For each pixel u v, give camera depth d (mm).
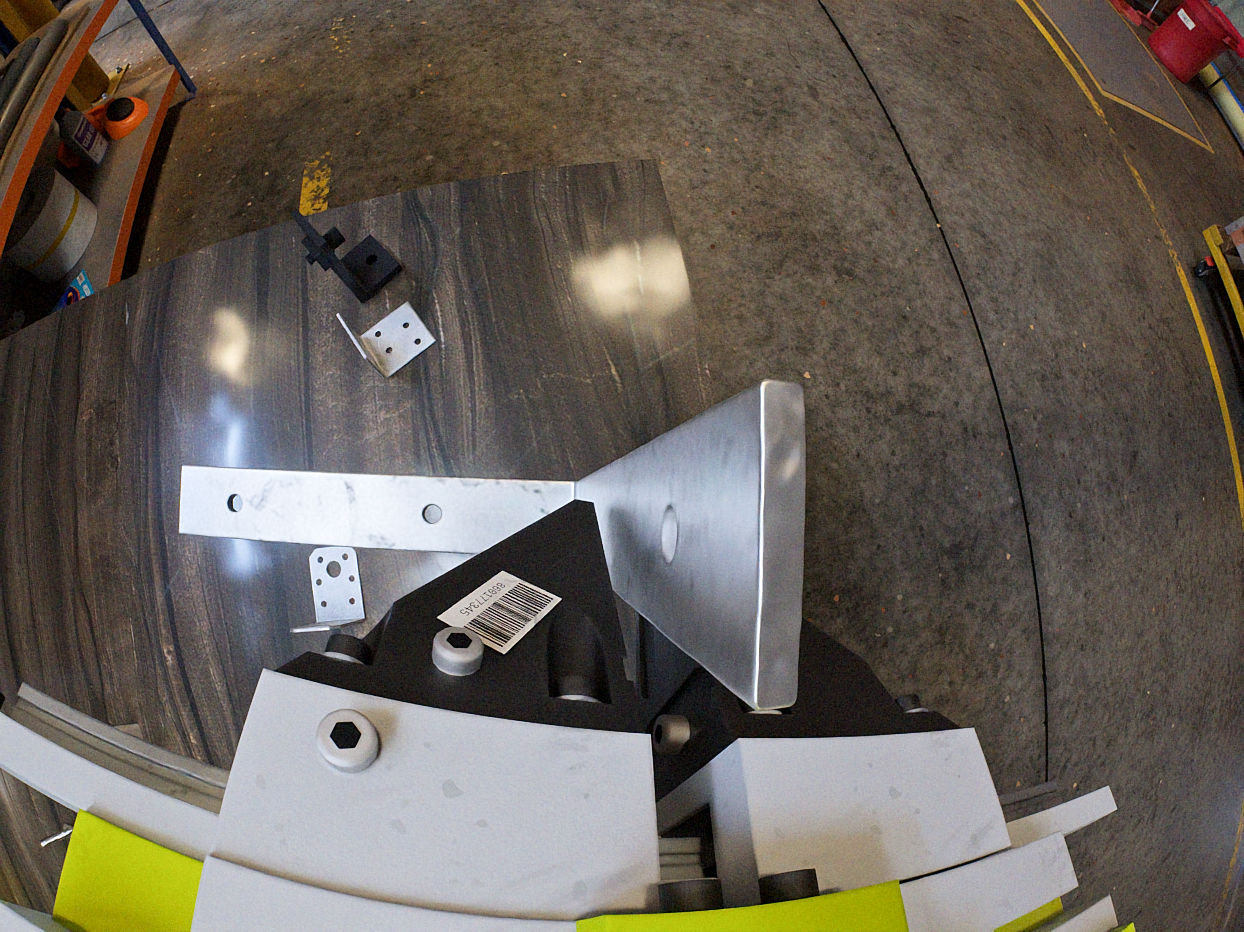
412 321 357
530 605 75
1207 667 1203
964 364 1238
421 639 62
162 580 309
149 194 1099
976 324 1265
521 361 362
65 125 756
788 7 1428
